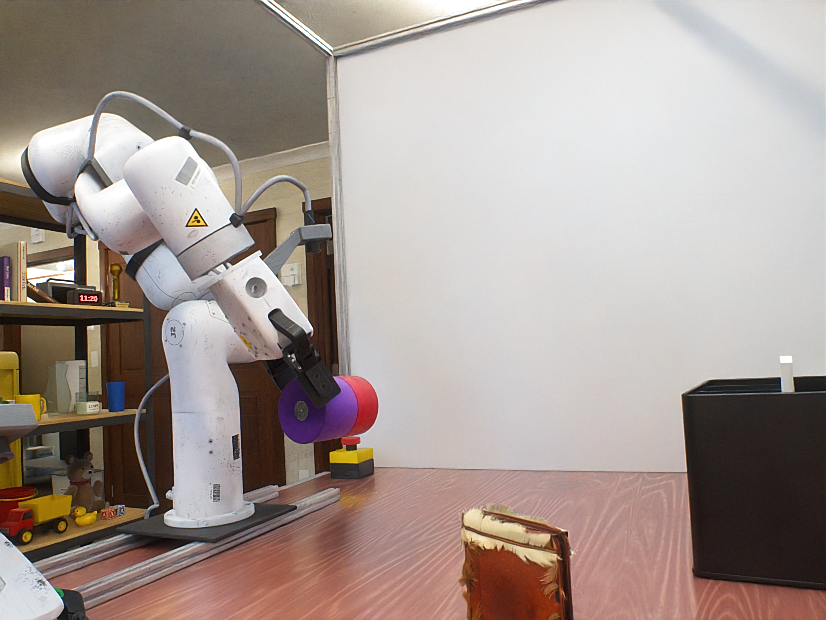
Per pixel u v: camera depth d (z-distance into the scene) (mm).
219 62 2705
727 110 1139
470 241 1331
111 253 4592
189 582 695
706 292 1141
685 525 810
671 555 698
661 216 1178
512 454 1274
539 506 961
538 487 1096
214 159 3979
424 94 1390
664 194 1178
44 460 6380
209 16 2338
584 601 586
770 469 595
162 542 864
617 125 1218
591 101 1241
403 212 1398
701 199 1151
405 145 1404
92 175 718
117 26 2359
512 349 1284
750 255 1113
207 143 3685
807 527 577
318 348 3787
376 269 1419
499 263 1303
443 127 1368
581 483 1107
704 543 623
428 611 584
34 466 5983
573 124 1253
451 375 1335
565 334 1242
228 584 684
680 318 1157
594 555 716
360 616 581
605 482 1102
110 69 2697
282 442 3852
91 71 2702
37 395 2202
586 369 1222
